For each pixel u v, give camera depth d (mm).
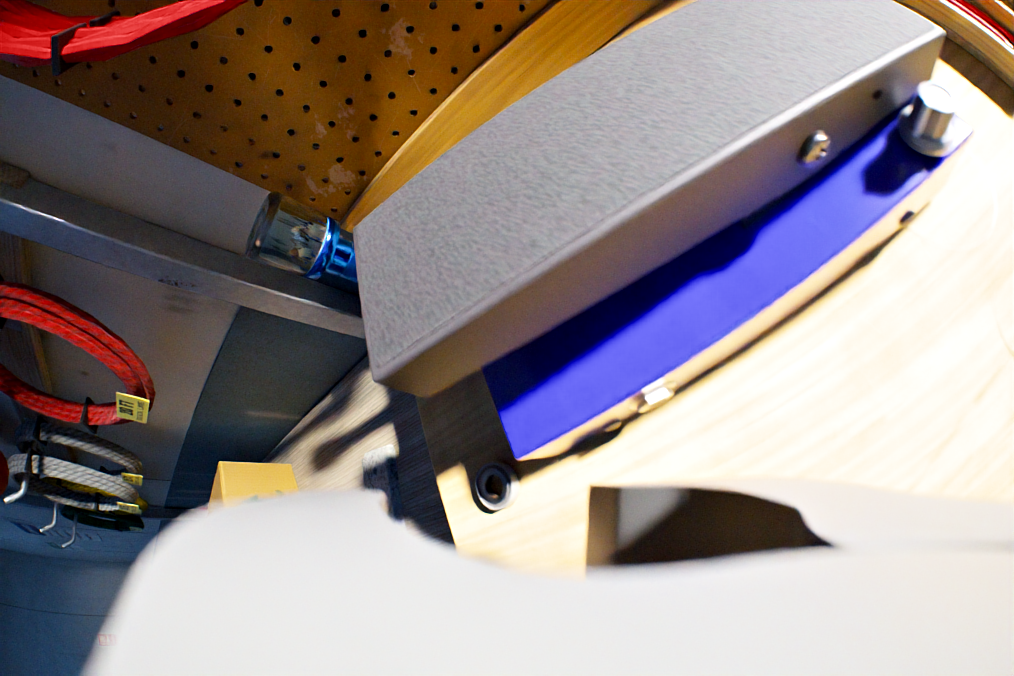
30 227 146
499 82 264
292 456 677
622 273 108
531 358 166
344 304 421
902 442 98
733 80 83
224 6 100
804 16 77
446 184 125
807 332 136
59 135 142
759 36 83
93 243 197
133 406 298
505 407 168
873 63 62
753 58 82
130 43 88
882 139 88
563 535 184
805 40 75
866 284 121
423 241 119
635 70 103
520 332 116
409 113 270
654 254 105
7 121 94
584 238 90
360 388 556
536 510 198
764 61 80
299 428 678
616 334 143
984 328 80
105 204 213
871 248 112
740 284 117
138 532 1158
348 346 546
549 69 266
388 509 431
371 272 128
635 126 94
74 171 173
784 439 132
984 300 81
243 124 218
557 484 195
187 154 228
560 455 198
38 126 122
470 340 109
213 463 742
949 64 86
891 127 85
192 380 468
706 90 87
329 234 194
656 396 141
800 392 132
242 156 239
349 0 178
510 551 200
